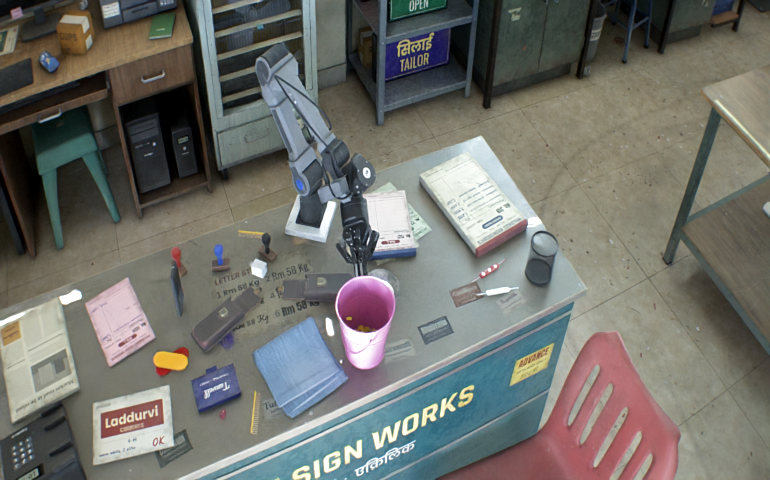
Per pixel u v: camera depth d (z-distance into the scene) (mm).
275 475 1663
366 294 1683
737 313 2955
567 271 1896
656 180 3523
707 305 2982
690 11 4288
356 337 1573
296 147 1827
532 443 2030
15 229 2919
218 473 1547
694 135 3799
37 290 2877
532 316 1792
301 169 1836
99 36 2778
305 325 1714
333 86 3919
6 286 2879
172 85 2868
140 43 2742
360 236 1723
